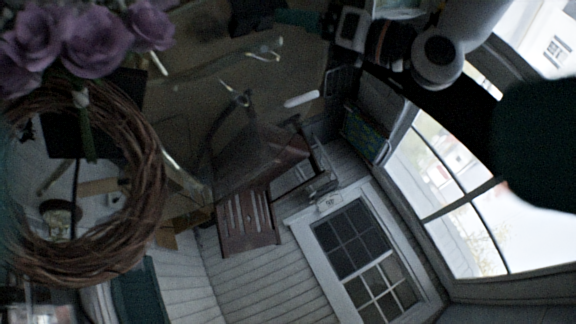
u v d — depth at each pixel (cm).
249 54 41.1
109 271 19.6
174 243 163.3
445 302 151.8
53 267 13.4
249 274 193.2
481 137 82.2
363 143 203.7
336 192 215.7
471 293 120.0
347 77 170.1
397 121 142.2
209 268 198.6
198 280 172.1
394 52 19.9
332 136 246.7
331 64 149.1
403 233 193.5
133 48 18.4
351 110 188.2
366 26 19.2
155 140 32.3
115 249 21.2
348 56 24.3
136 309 79.0
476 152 89.7
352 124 199.5
